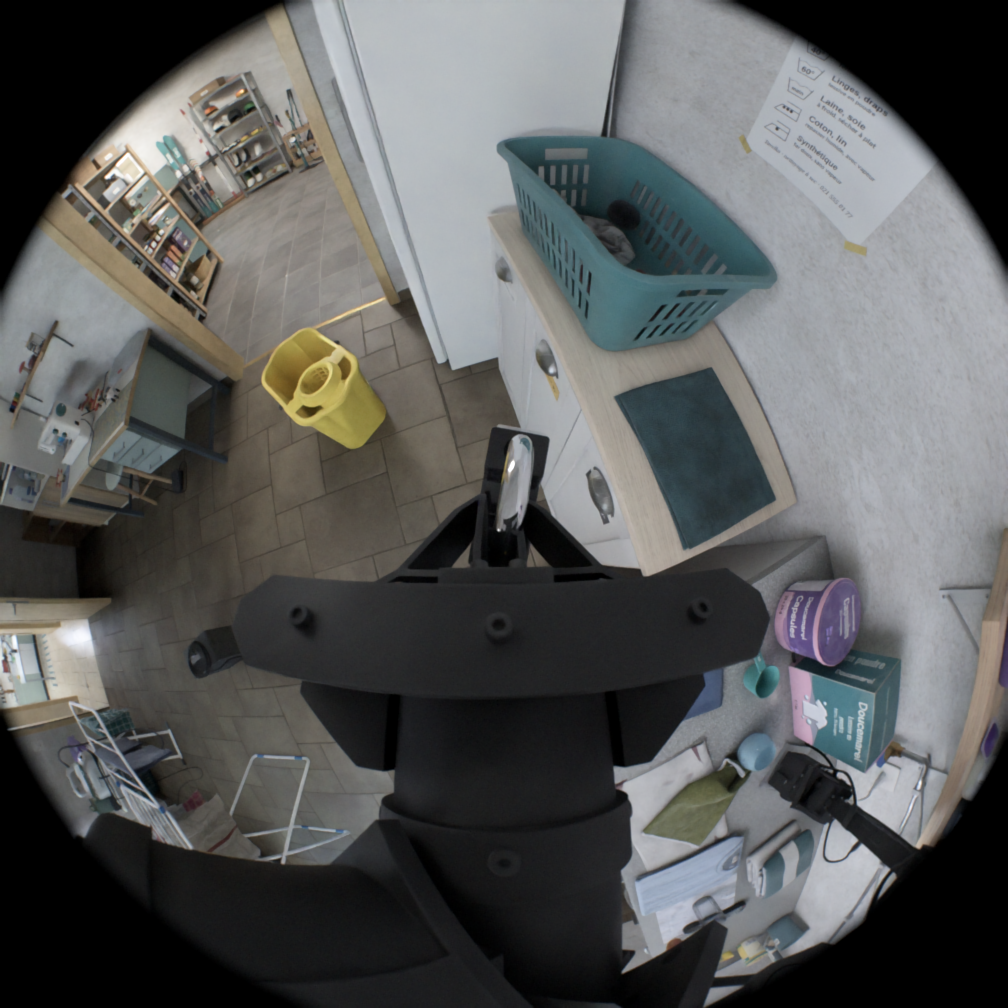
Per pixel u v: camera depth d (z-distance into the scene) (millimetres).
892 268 146
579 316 556
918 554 233
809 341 371
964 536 139
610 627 52
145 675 1192
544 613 54
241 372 1526
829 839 258
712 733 405
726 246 392
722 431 525
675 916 289
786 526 575
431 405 1466
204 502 1404
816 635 322
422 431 1445
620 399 539
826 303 298
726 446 520
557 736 53
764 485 503
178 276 1262
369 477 1412
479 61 229
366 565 1347
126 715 421
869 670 253
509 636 50
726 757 393
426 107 326
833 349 327
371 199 903
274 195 2019
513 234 624
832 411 377
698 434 524
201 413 1506
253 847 529
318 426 1087
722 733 404
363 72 192
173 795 980
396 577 93
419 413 1460
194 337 1071
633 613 53
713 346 568
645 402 533
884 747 182
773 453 528
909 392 207
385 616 53
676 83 216
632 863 352
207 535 1371
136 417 790
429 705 59
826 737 295
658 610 53
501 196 639
